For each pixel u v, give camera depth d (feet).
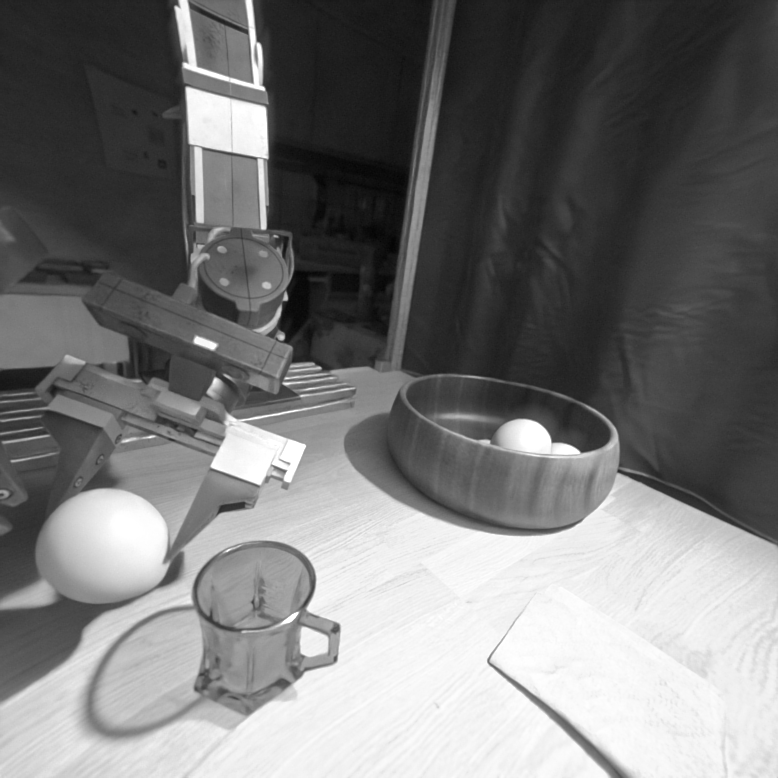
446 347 3.181
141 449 1.880
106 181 7.195
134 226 7.614
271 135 7.557
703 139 1.873
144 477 1.696
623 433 2.219
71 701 0.977
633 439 2.207
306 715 0.966
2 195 6.645
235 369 0.916
